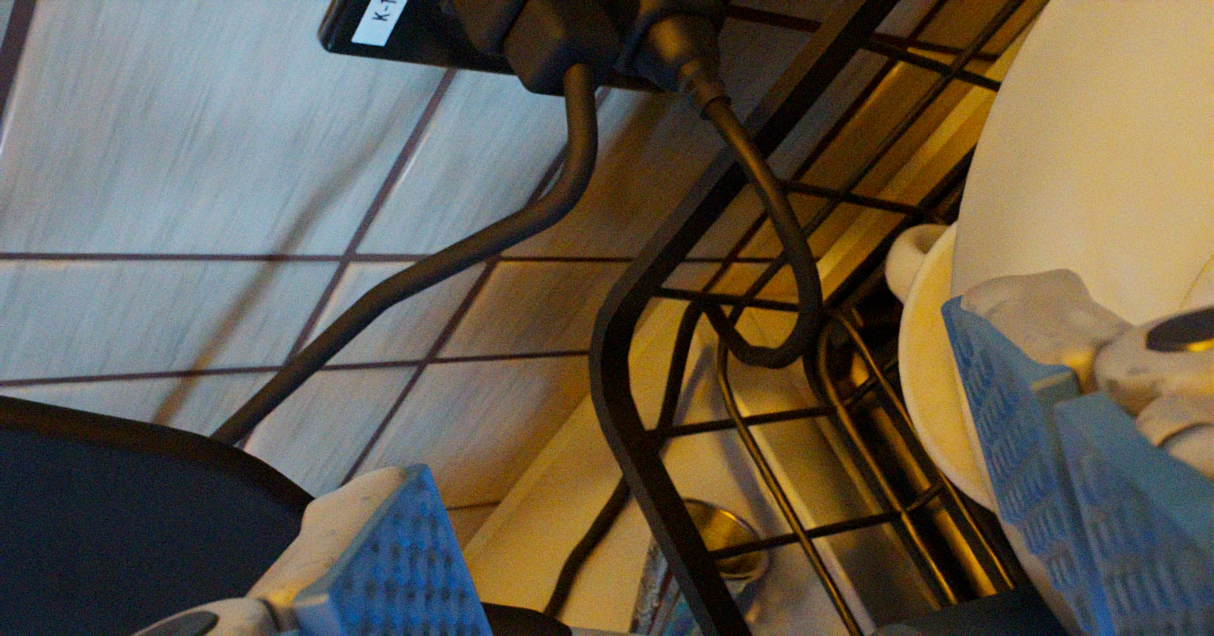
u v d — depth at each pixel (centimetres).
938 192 43.5
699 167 44.9
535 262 45.2
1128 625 9.1
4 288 34.5
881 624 44.8
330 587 10.9
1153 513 7.4
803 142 46.6
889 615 45.3
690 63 33.2
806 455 48.8
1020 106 26.7
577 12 30.5
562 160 41.3
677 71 33.3
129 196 33.9
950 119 49.7
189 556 20.4
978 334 11.7
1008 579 40.6
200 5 30.0
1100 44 24.3
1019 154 26.1
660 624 47.0
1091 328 10.6
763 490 48.1
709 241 49.3
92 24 29.1
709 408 50.1
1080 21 25.4
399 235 40.3
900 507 43.7
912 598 46.6
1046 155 24.8
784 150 46.5
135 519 19.4
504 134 38.7
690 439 50.9
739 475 49.0
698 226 38.9
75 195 33.0
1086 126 23.7
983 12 45.1
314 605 10.8
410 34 33.0
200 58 31.3
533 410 53.9
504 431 54.2
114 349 38.6
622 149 42.0
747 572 47.6
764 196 32.0
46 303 35.7
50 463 18.1
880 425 47.1
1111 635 10.4
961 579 44.5
